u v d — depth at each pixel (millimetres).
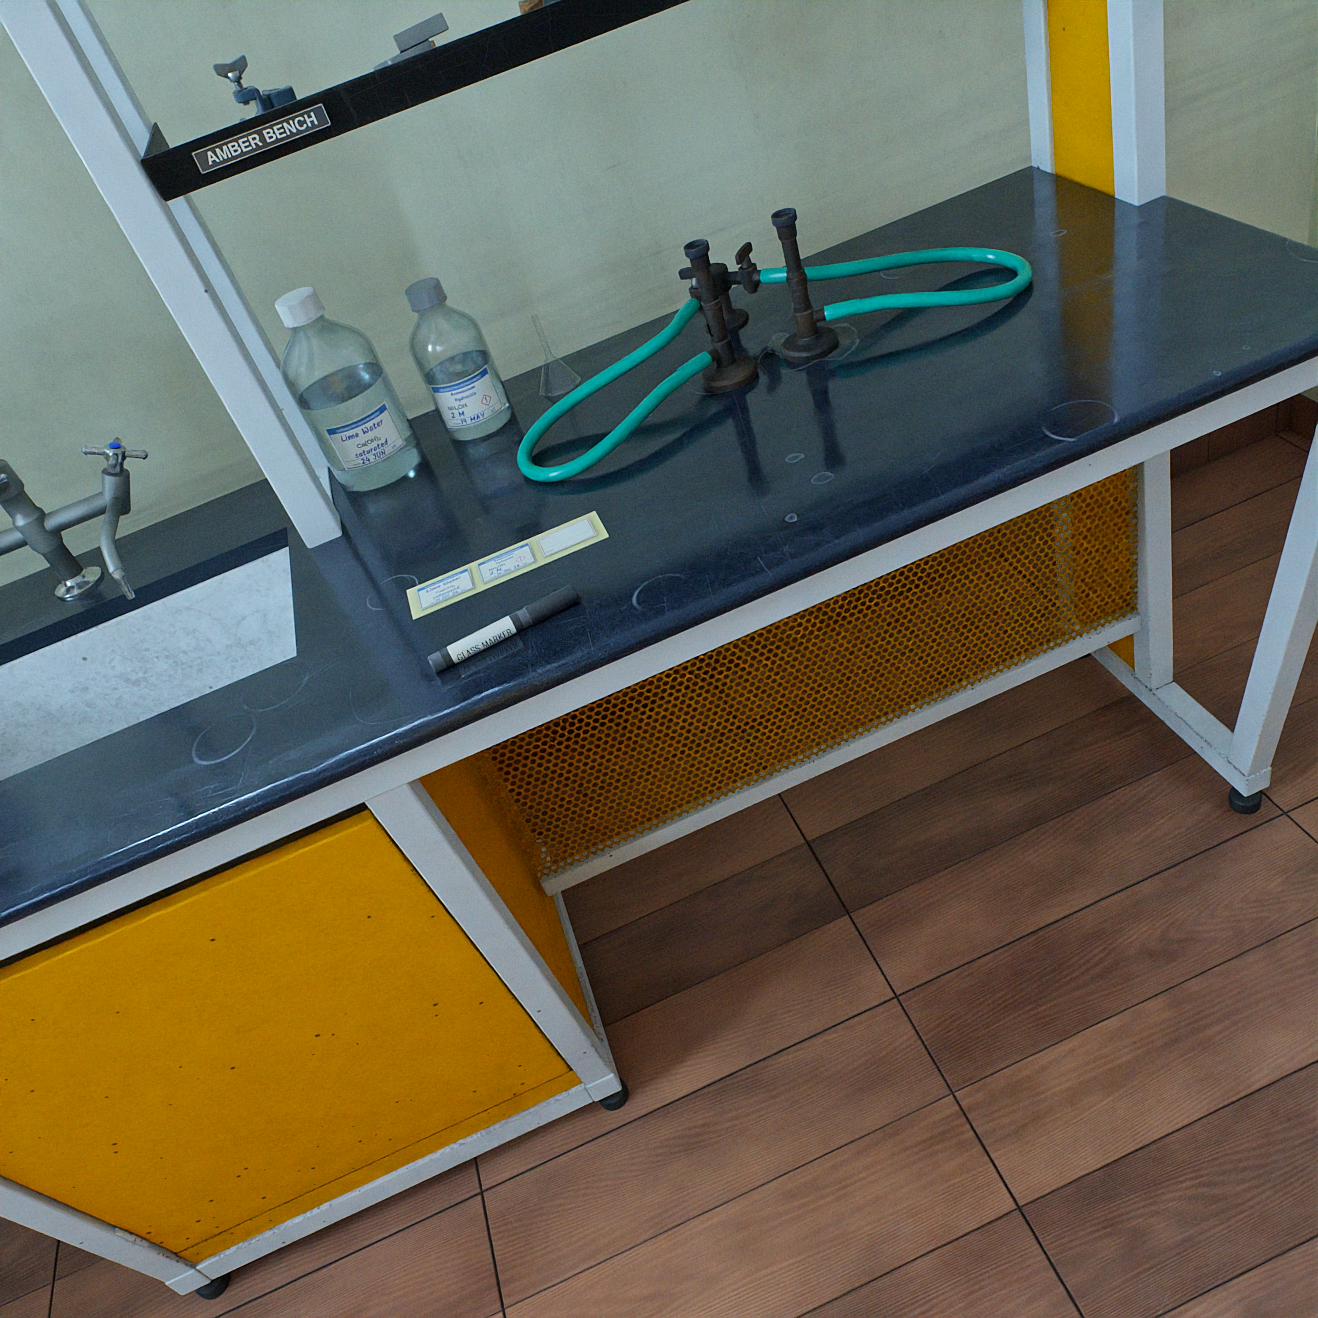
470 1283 1347
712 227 1574
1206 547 1960
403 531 1107
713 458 1051
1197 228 1133
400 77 950
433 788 1069
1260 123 1755
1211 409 961
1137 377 961
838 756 1541
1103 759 1676
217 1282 1413
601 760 1418
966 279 1187
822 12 1459
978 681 1557
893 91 1546
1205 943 1417
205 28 1262
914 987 1483
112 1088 1066
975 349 1071
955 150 1622
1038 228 1232
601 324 1602
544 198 1480
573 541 1004
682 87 1457
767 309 1265
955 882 1585
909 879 1609
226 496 1281
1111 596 1651
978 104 1594
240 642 1237
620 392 1208
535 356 1598
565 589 925
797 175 1570
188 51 1269
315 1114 1230
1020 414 967
